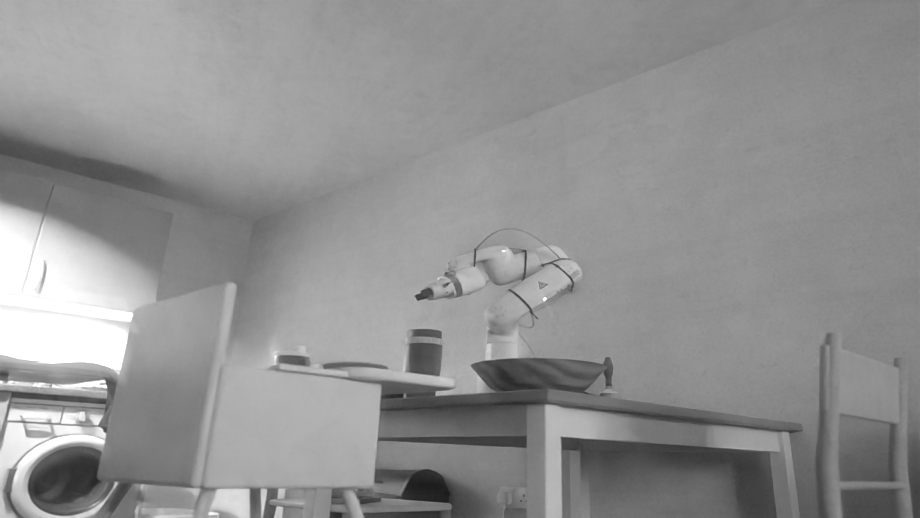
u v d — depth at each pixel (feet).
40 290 11.128
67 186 12.824
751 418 5.905
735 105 8.131
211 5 8.047
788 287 7.099
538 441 4.233
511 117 10.455
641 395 7.837
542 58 8.924
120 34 8.645
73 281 11.495
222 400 3.478
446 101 10.042
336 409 3.916
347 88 9.761
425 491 8.872
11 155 12.241
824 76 7.509
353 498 3.937
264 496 12.026
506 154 10.498
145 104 10.348
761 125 7.834
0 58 9.239
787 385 6.824
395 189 12.123
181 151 11.906
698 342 7.571
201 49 8.919
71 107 10.494
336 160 12.105
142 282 12.261
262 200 14.063
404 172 12.095
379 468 10.322
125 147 11.808
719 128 8.183
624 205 8.767
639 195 8.660
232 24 8.389
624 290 8.396
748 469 6.835
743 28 8.216
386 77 9.457
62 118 10.845
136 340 4.233
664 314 7.944
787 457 6.412
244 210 14.655
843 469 6.289
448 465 9.440
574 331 8.708
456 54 8.885
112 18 8.333
